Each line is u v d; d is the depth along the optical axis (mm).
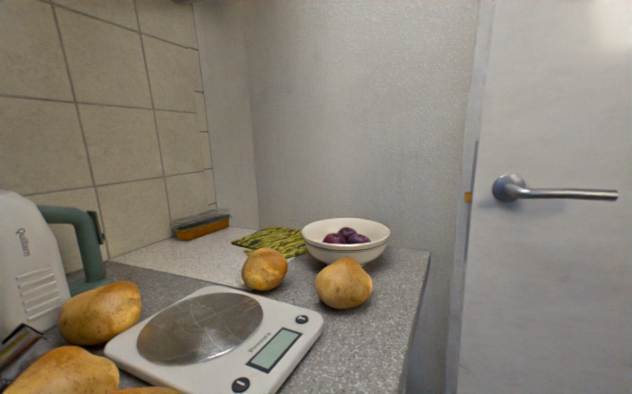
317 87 916
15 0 498
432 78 787
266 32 944
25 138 515
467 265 609
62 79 554
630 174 520
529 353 625
